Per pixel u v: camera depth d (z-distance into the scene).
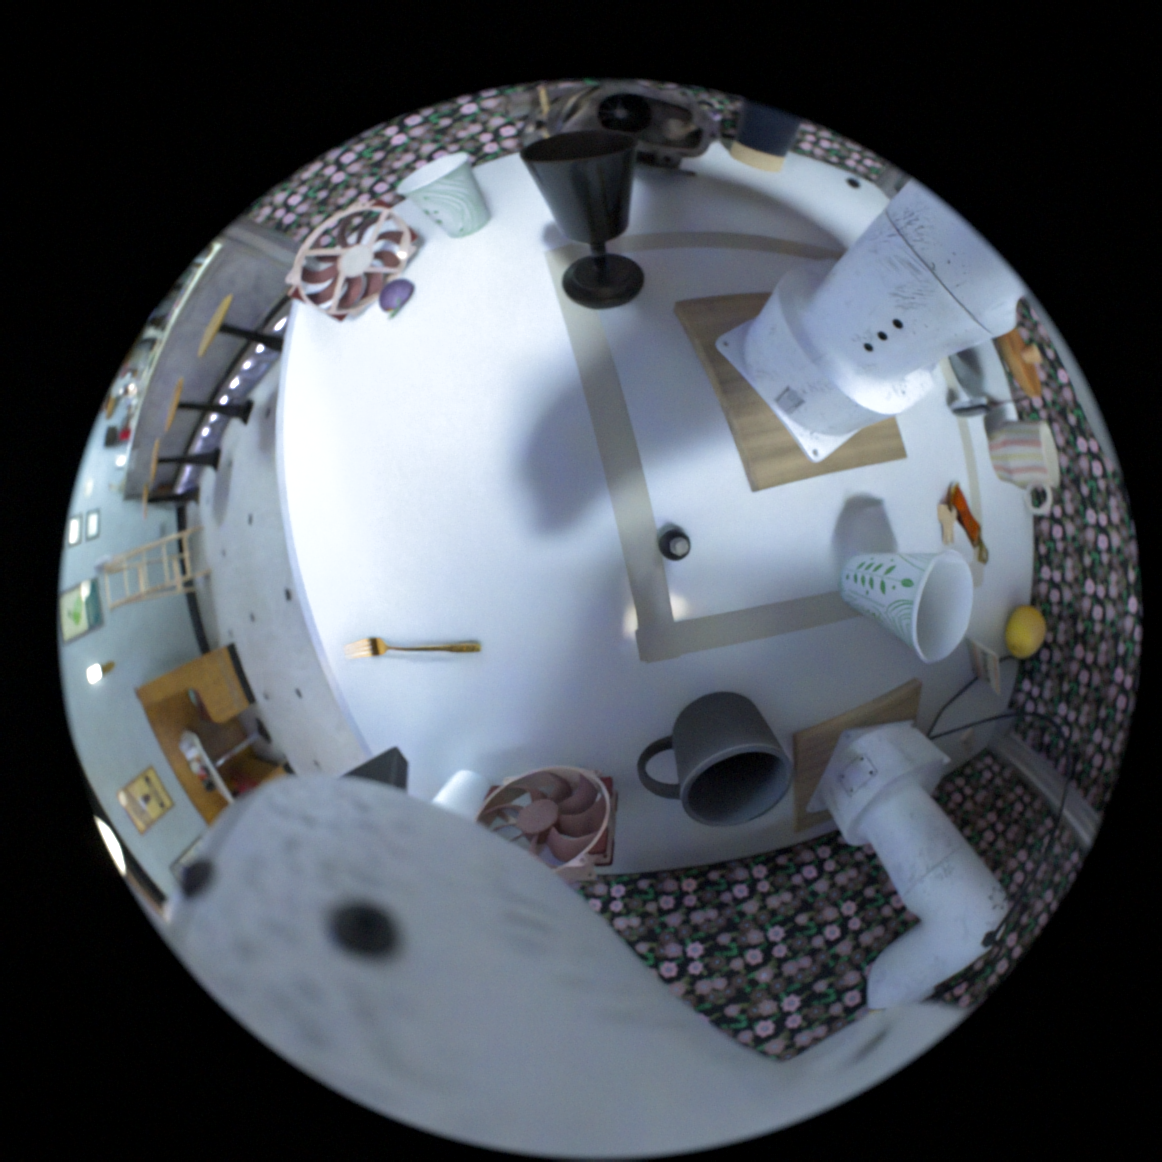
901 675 0.251
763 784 0.225
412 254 0.161
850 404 0.125
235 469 1.060
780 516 0.227
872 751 0.230
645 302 0.183
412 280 0.177
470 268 0.175
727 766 0.275
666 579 0.253
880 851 0.167
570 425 0.225
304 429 0.237
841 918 0.192
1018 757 0.170
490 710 0.307
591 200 0.069
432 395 0.223
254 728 1.783
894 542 0.216
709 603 0.255
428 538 0.263
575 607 0.267
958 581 0.131
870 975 0.085
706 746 0.208
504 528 0.254
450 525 0.257
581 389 0.215
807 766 0.275
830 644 0.252
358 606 0.292
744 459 0.210
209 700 1.129
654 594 0.257
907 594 0.141
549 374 0.213
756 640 0.259
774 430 0.194
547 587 0.265
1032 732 0.157
